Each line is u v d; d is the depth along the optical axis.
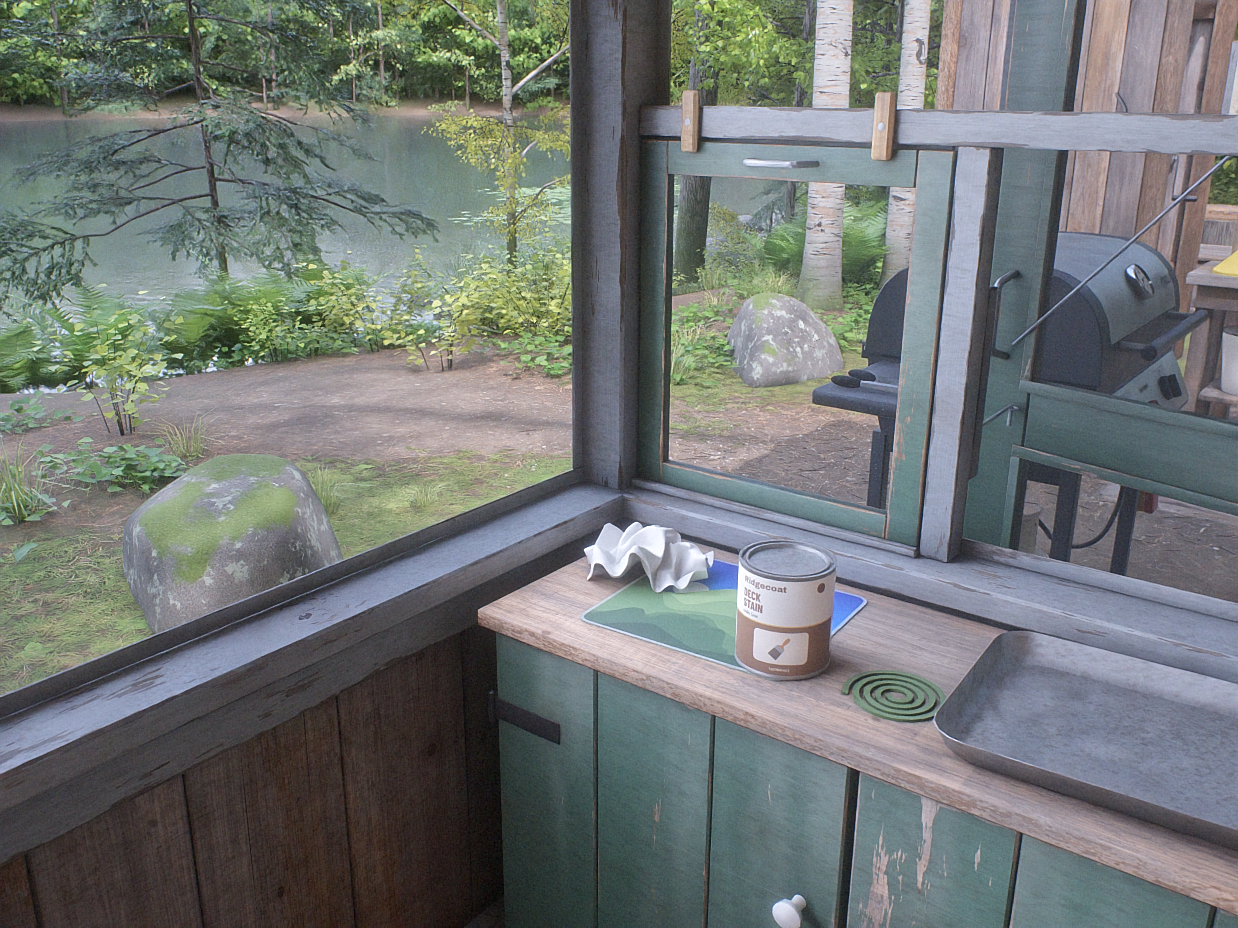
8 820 1.052
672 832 1.316
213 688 1.158
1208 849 0.974
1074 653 1.276
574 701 1.363
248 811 1.340
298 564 3.035
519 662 1.407
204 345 7.652
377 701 1.479
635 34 1.531
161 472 4.005
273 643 1.233
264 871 1.379
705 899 1.312
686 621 1.387
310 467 3.928
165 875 1.262
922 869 1.115
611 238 1.610
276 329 6.612
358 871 1.513
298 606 1.322
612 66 1.537
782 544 1.304
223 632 1.257
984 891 1.078
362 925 1.540
